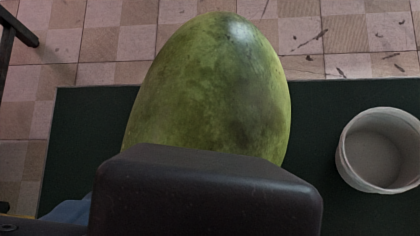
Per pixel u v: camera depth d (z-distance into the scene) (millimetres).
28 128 1358
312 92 415
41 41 1465
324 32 1300
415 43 1240
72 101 456
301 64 1277
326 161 391
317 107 409
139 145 72
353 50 1265
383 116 352
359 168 382
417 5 1279
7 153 1340
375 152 384
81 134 441
